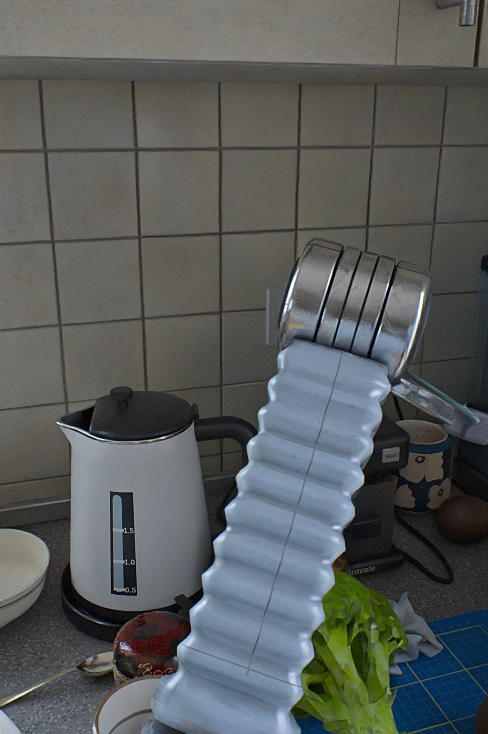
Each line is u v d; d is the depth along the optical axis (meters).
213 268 0.918
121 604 0.721
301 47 0.525
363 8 0.530
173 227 0.885
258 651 0.307
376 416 0.340
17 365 0.880
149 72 0.640
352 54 0.539
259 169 0.895
